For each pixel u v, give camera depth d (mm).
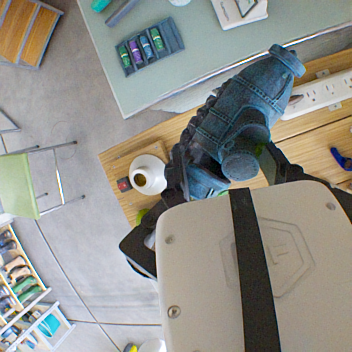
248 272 77
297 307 66
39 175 1637
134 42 397
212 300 77
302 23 311
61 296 2057
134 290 1658
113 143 1349
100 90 1279
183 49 383
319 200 99
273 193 108
